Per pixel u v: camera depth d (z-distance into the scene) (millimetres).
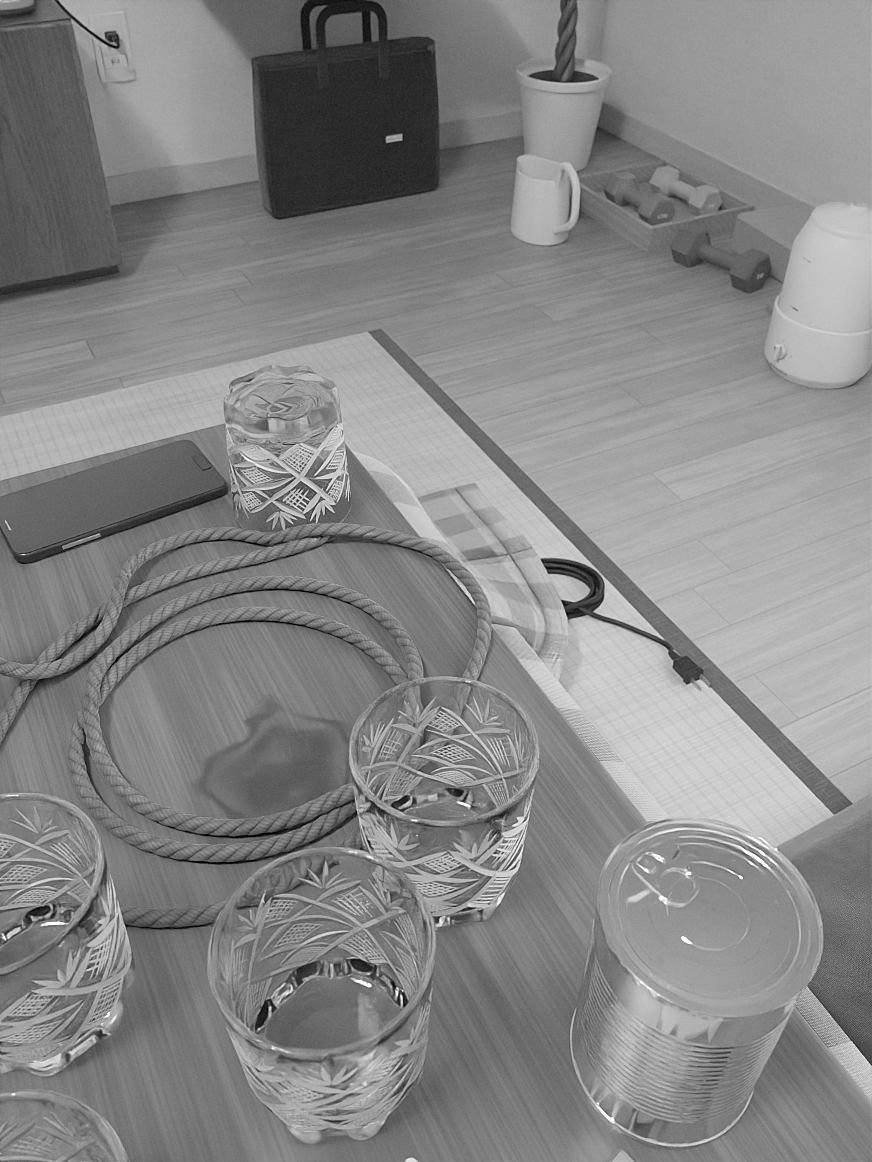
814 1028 460
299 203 2113
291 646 601
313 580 632
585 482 1435
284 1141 397
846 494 1418
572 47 2214
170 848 487
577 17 2187
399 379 1642
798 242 1546
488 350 1716
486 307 1834
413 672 565
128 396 1597
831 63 1915
